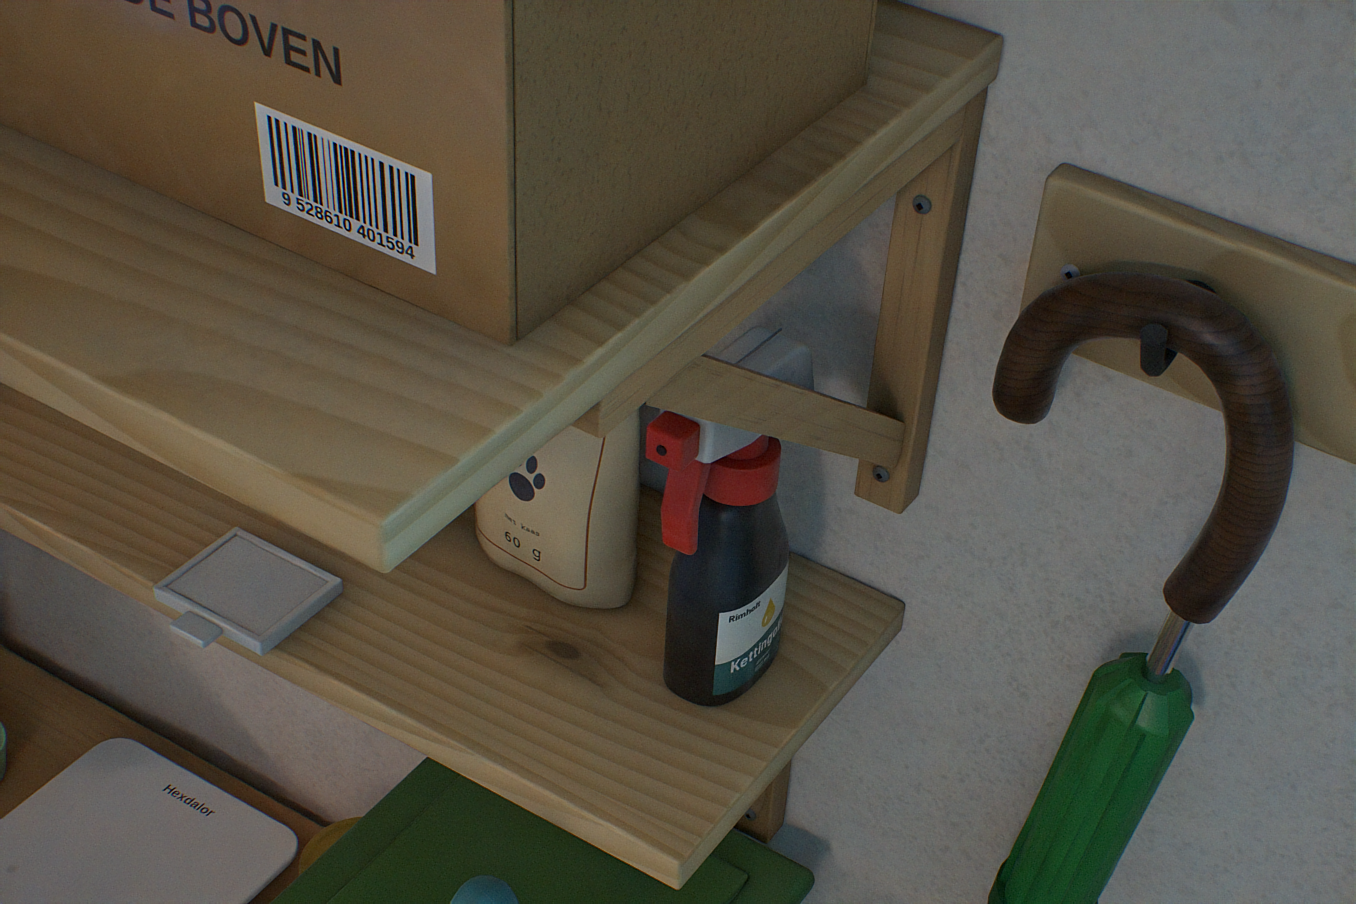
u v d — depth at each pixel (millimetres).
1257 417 660
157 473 891
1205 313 653
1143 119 679
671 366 563
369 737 1185
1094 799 796
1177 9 649
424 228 503
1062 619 831
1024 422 720
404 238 510
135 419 484
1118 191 688
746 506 754
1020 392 707
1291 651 776
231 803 1226
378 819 960
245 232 543
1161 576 789
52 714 1293
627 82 509
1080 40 674
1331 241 667
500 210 485
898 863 983
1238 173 671
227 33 501
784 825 1015
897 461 799
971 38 681
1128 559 793
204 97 520
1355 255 665
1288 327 675
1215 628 790
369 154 499
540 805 772
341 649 815
